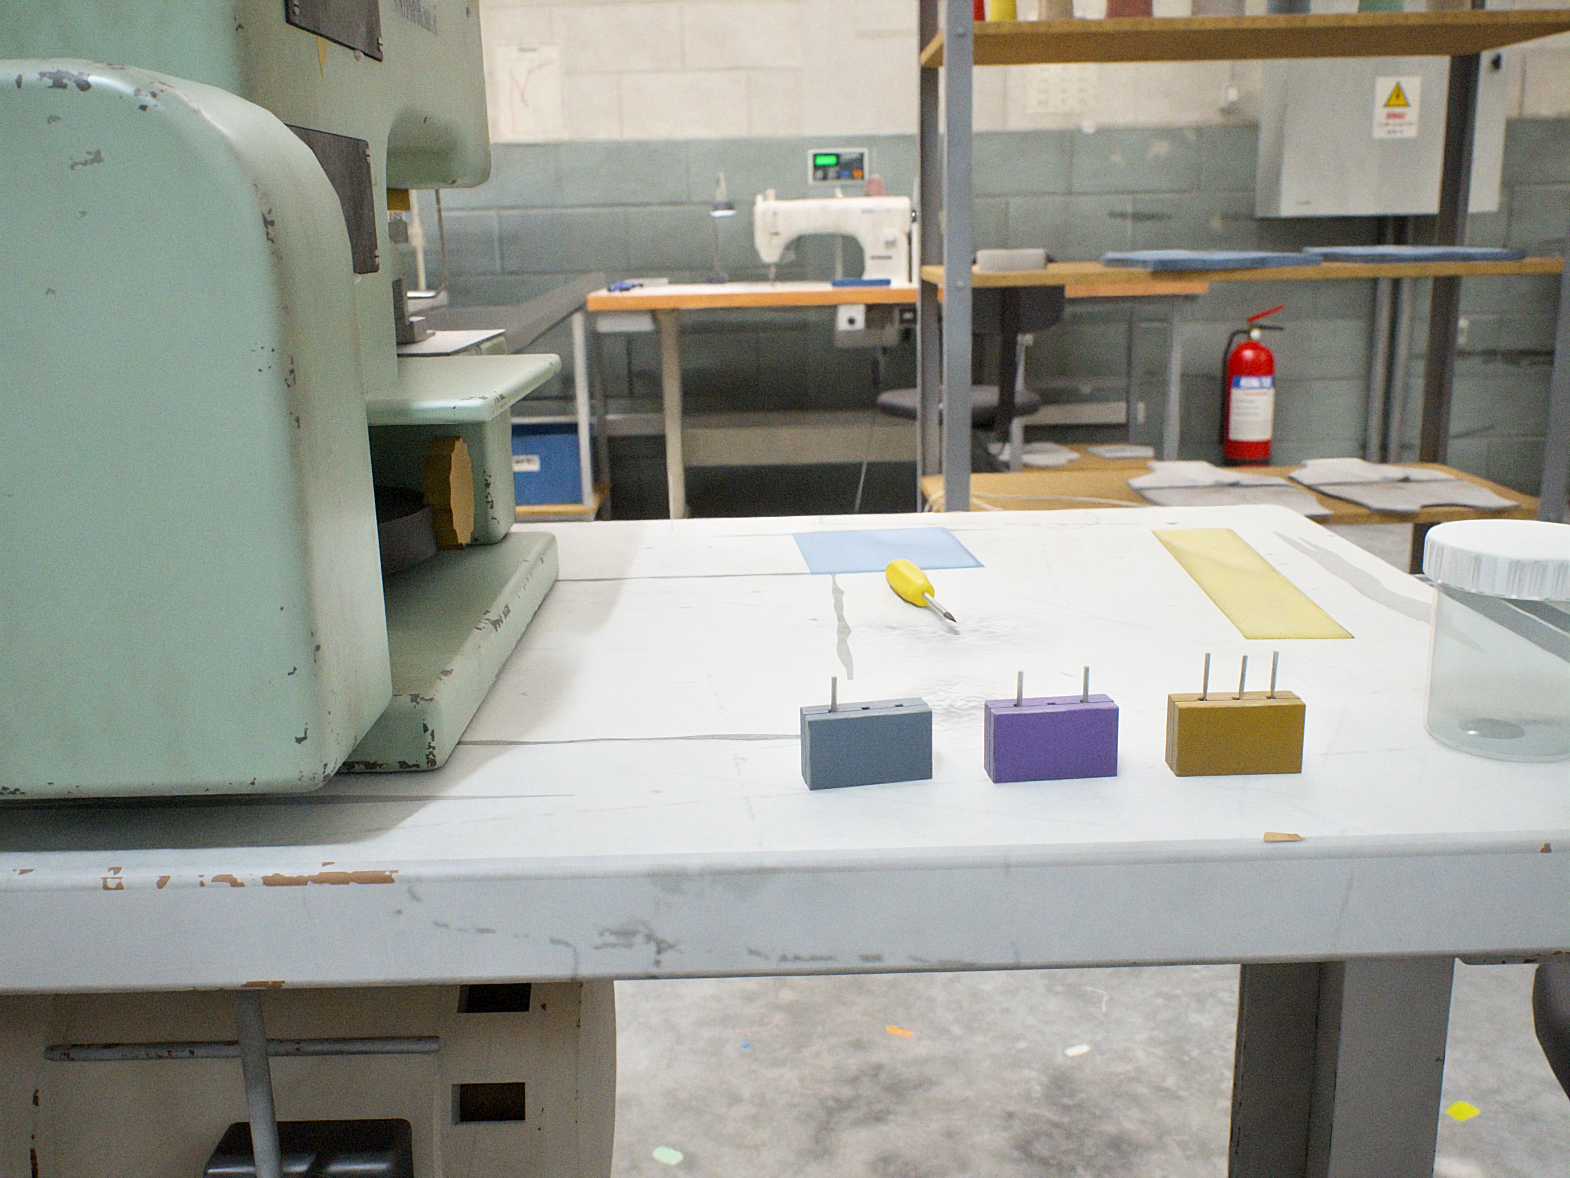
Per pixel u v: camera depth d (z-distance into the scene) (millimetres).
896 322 3977
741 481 4743
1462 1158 1459
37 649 395
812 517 891
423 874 415
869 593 706
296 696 400
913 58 4426
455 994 562
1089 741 463
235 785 407
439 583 632
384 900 416
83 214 368
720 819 442
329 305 417
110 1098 542
